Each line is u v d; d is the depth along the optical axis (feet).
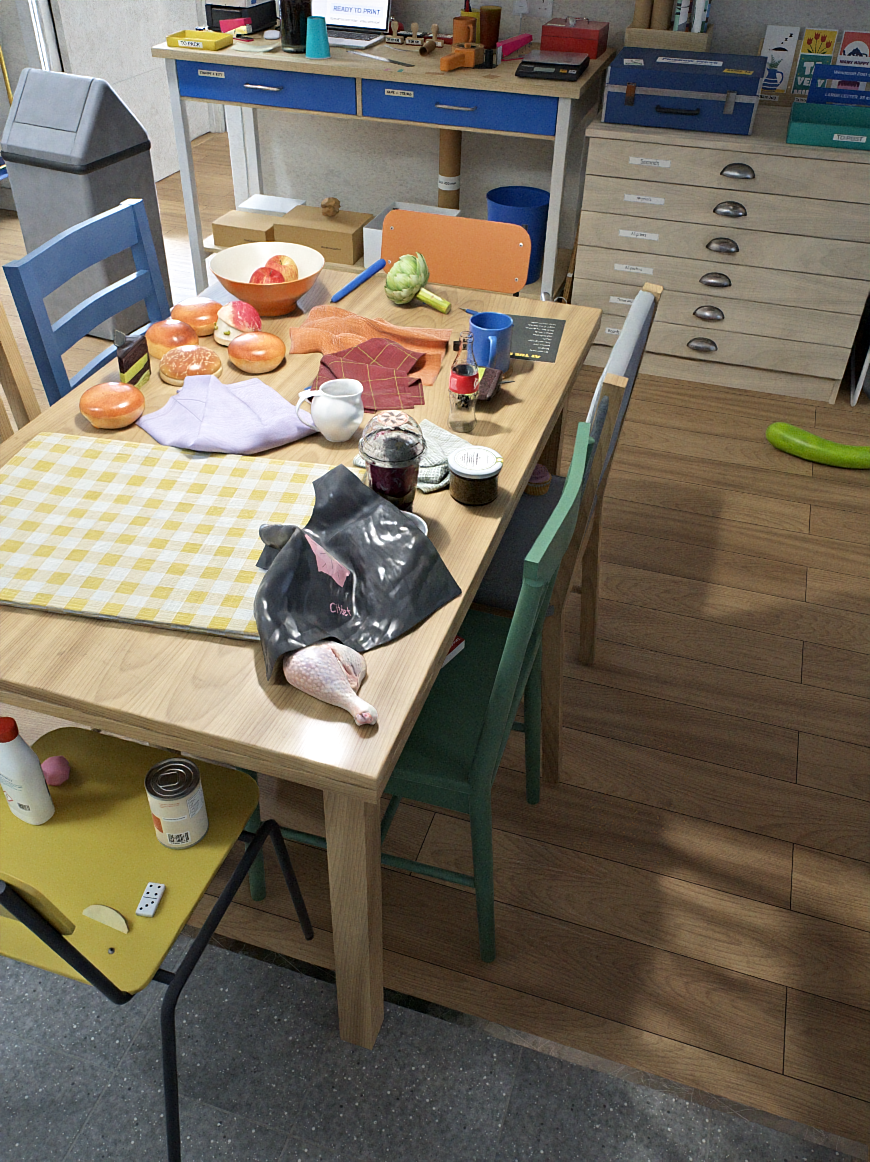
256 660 4.191
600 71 11.150
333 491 4.744
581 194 12.707
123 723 4.001
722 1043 5.482
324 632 4.118
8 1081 5.259
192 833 4.593
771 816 6.702
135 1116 5.130
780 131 10.313
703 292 10.933
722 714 7.437
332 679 3.939
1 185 15.672
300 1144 5.037
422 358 6.294
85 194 11.077
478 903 5.506
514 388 6.156
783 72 11.091
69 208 11.267
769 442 10.484
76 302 12.029
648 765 7.031
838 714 7.461
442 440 5.593
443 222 8.046
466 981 5.732
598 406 5.111
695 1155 5.034
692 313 11.105
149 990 5.658
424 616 4.402
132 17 15.552
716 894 6.218
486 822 5.082
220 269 6.949
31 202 11.453
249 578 4.548
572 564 5.748
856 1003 5.681
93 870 4.530
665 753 7.123
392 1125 5.114
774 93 11.075
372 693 4.050
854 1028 5.567
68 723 7.246
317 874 6.275
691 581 8.693
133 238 6.809
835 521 9.456
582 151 12.411
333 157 13.738
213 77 11.476
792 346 10.978
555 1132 5.103
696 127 10.230
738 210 10.278
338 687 3.932
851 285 10.425
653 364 11.703
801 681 7.732
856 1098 5.272
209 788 4.910
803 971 5.826
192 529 4.863
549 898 6.170
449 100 10.811
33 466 5.233
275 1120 5.124
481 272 8.099
